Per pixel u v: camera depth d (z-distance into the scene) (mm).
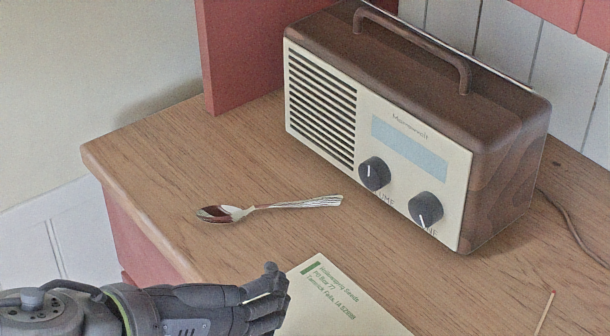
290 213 868
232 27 932
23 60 922
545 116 758
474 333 752
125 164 928
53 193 1035
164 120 987
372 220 859
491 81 782
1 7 874
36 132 982
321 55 831
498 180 759
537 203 876
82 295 591
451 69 798
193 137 963
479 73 792
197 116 992
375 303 776
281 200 883
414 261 816
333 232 847
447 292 787
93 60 977
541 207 872
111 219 1010
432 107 753
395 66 802
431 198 780
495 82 781
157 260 922
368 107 802
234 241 838
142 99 1052
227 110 996
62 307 556
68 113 995
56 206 1049
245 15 934
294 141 956
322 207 874
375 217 862
